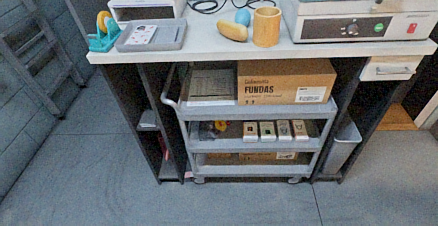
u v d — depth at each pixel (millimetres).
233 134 1240
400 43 746
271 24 710
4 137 1478
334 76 919
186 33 861
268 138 1169
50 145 1754
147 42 794
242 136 1227
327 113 965
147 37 819
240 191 1429
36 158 1675
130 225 1317
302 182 1452
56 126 1891
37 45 1736
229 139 1217
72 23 2114
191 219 1324
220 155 1401
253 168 1364
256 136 1177
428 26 708
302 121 1247
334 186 1424
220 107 1041
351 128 1223
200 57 777
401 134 1677
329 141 1134
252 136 1178
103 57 784
